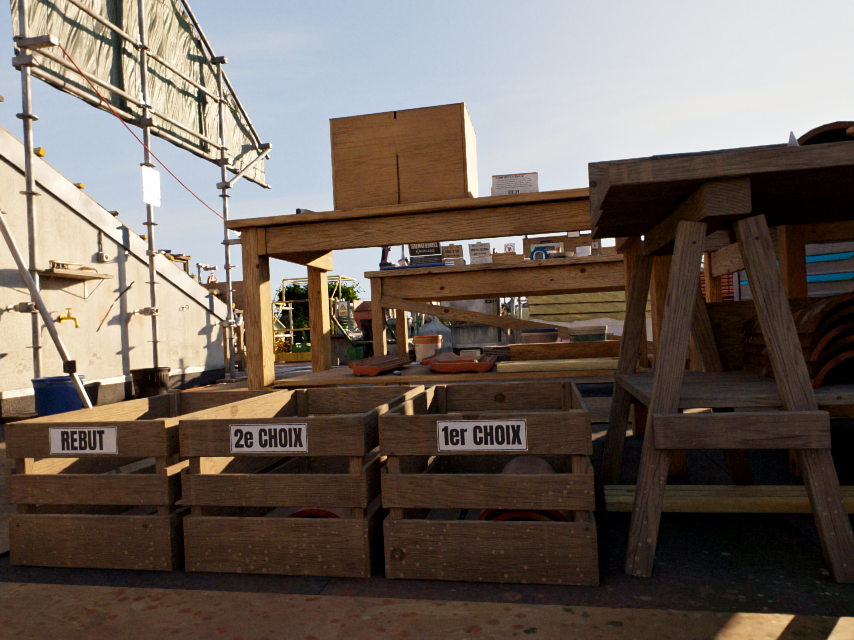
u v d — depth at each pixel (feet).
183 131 18.363
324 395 5.453
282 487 3.598
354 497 3.510
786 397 3.200
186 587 3.492
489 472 5.158
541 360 6.189
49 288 13.149
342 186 6.074
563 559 3.275
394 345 25.567
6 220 12.172
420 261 12.559
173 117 17.946
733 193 3.136
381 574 3.545
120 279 15.378
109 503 3.832
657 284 5.479
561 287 11.567
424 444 3.427
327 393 5.447
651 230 4.733
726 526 4.068
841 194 3.733
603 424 8.311
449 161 5.858
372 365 6.484
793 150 3.023
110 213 15.296
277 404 5.039
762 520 4.152
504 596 3.179
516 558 3.325
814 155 3.004
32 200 12.244
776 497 4.373
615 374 5.054
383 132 5.989
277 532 3.605
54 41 12.176
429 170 5.897
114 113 13.958
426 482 3.425
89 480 3.860
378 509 3.729
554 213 5.670
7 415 11.959
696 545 3.757
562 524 3.276
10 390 12.068
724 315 4.896
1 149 12.057
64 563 3.897
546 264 11.506
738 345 4.875
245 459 4.466
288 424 3.588
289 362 32.581
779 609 2.896
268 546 3.616
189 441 3.720
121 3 15.749
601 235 5.013
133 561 3.797
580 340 7.017
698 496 4.489
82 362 13.979
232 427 3.660
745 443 3.131
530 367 5.814
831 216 4.594
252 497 3.637
